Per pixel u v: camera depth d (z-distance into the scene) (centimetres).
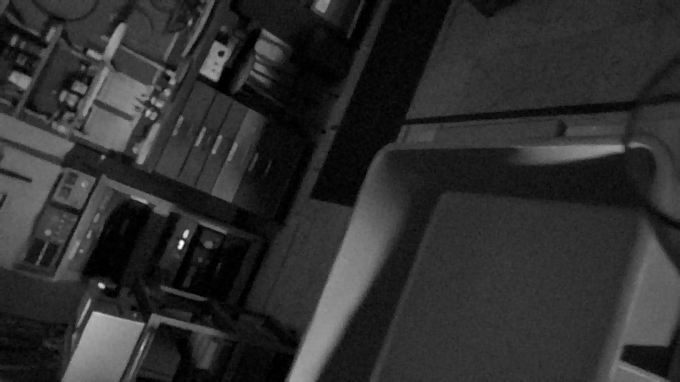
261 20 317.1
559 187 36.8
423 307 47.6
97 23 277.6
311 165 289.9
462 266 45.6
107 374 146.9
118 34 227.4
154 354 249.5
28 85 241.9
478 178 43.3
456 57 210.5
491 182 42.7
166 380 222.6
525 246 40.7
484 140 36.3
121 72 287.1
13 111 260.4
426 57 230.9
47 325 216.2
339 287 46.9
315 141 299.5
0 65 255.2
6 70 256.8
